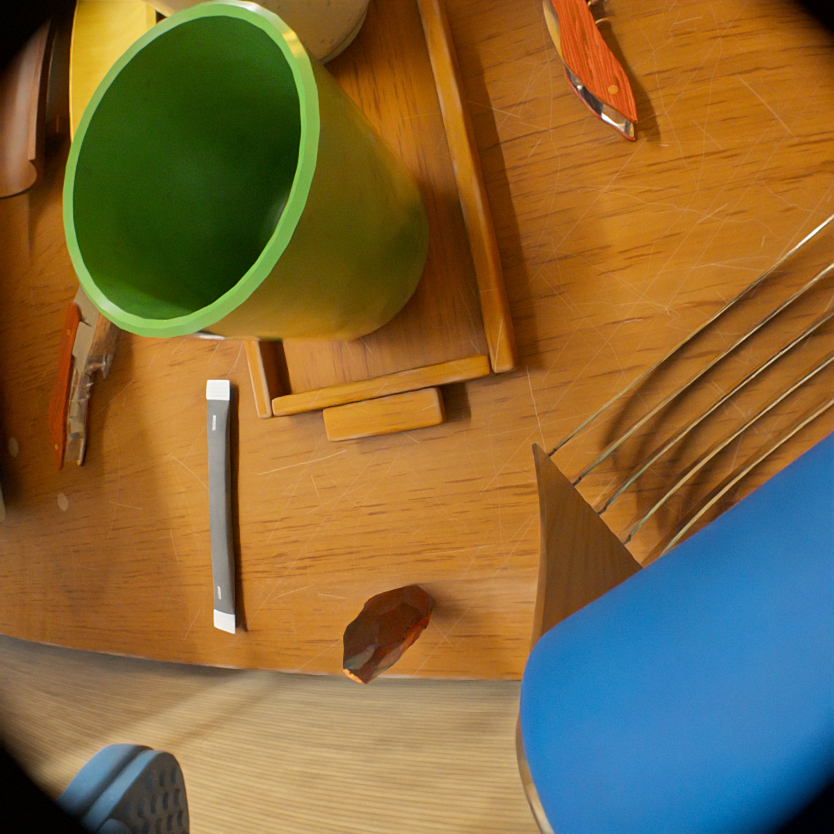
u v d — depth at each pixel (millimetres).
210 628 210
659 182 139
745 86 128
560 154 148
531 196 152
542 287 153
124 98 99
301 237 83
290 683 210
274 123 129
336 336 136
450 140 143
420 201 133
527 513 160
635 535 149
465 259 154
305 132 77
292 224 80
